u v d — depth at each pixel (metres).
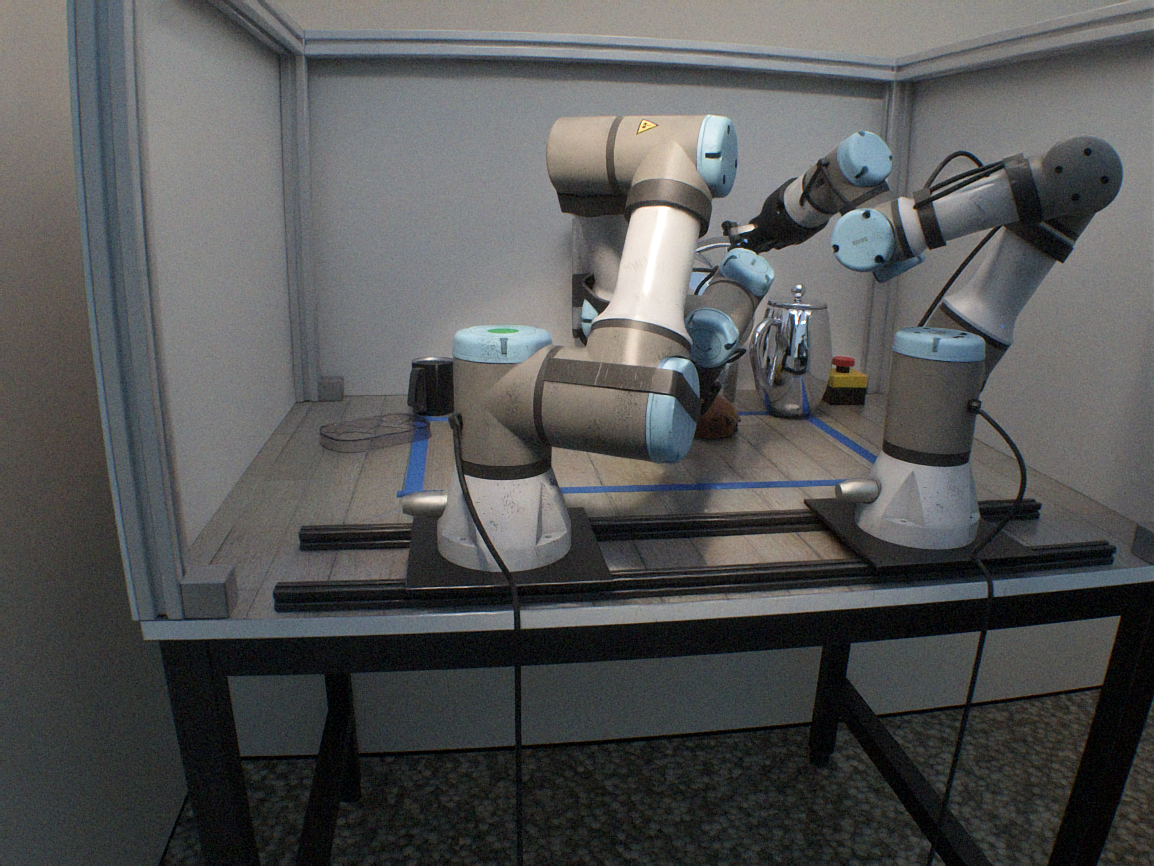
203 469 0.898
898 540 0.821
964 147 1.284
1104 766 0.924
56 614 1.132
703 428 1.255
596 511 0.971
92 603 1.258
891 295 1.529
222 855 0.784
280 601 0.721
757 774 1.785
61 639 1.143
